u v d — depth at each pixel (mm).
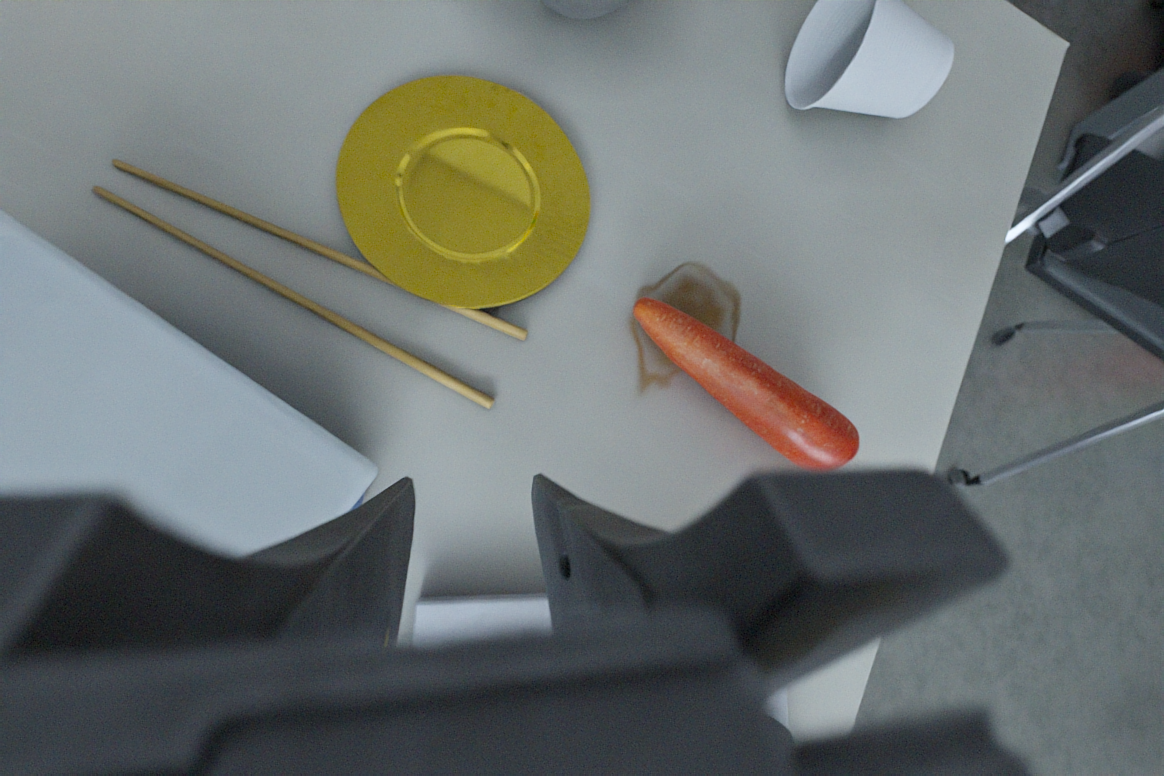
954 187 347
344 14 283
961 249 342
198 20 268
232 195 261
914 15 285
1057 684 1180
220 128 264
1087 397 1292
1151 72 1406
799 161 326
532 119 290
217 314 253
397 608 118
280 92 271
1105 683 1204
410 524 134
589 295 290
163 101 260
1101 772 1174
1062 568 1219
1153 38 1489
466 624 242
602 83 307
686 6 324
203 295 253
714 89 321
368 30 284
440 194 280
